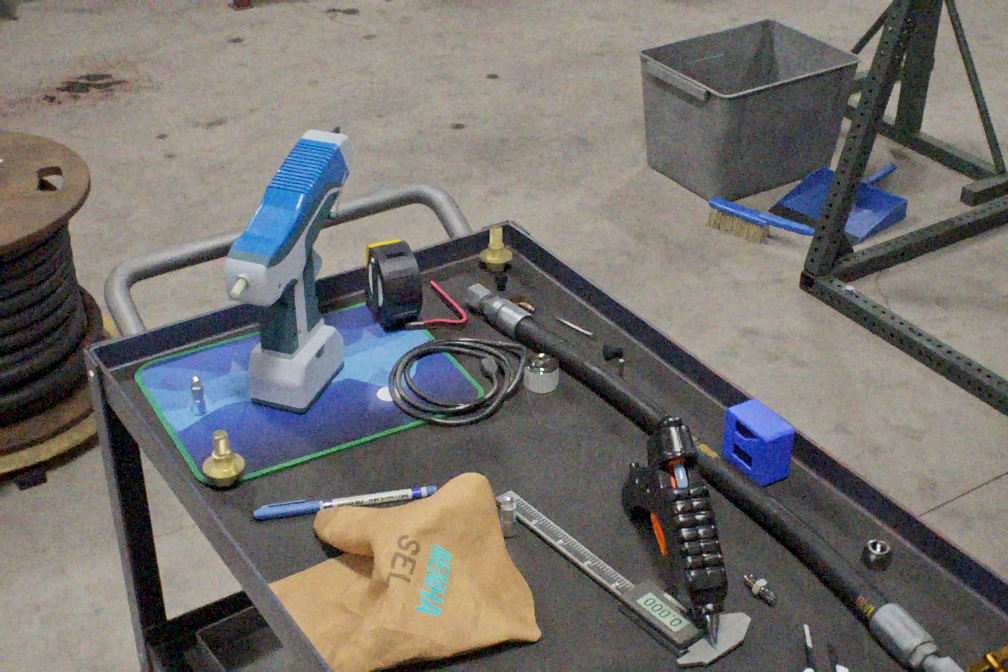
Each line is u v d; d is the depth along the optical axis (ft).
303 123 12.678
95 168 11.893
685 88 11.036
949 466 8.550
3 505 8.196
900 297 10.204
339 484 3.892
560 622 3.448
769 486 3.894
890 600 3.519
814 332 9.804
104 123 12.655
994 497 8.305
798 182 11.743
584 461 3.984
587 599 3.516
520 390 4.274
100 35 14.464
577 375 4.343
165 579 7.680
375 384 4.280
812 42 11.801
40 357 8.275
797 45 11.950
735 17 15.000
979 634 3.422
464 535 3.422
